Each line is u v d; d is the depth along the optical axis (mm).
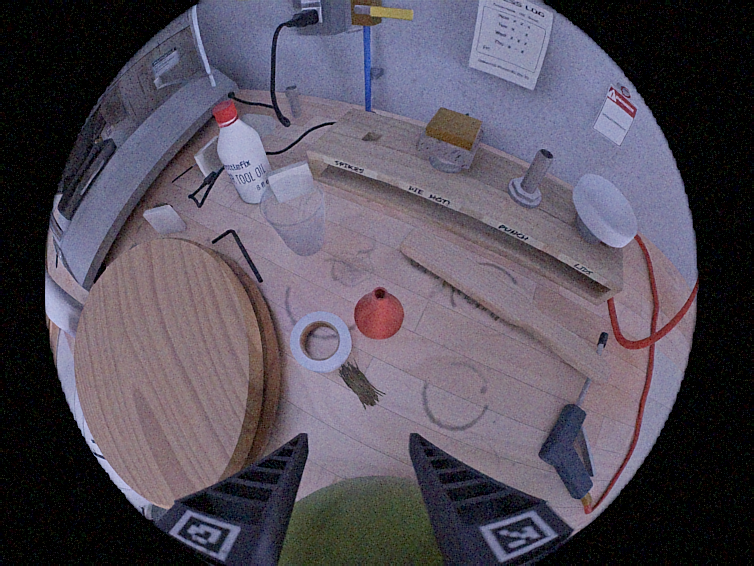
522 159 374
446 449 215
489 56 250
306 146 383
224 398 191
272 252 303
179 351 206
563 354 218
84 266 247
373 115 333
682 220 219
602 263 235
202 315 221
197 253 249
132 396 184
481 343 256
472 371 245
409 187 280
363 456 214
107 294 229
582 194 213
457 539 50
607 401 219
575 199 226
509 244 291
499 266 293
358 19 254
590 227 213
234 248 307
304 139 391
